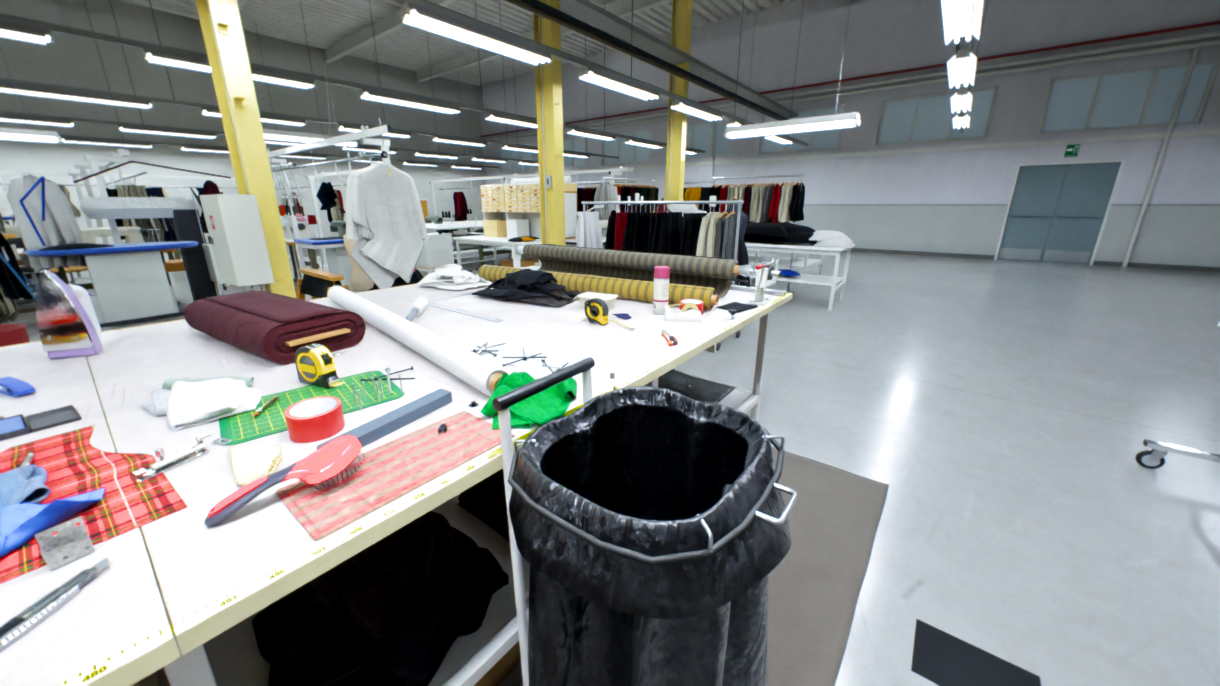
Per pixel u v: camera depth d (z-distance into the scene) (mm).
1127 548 1766
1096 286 7111
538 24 5256
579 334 1584
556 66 5221
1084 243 9480
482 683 1220
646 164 15677
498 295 2113
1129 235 9029
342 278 3619
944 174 10641
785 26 12052
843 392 3218
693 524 553
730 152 13838
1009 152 9859
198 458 826
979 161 10201
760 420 2812
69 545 581
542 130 5550
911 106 10833
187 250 5747
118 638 484
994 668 1315
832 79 11642
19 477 712
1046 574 1645
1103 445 2508
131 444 875
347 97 16147
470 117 20197
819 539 1813
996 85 9757
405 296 2251
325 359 1110
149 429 933
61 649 472
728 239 4032
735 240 4040
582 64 4940
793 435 2630
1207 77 8101
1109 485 2156
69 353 1367
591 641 728
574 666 732
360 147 12517
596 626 720
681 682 643
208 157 13480
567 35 14146
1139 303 5933
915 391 3229
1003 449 2472
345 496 710
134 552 604
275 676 958
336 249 5927
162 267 5271
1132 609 1503
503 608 1185
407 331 1401
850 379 3452
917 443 2537
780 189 5905
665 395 936
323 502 696
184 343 1508
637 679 608
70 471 785
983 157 10144
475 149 20688
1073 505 2016
